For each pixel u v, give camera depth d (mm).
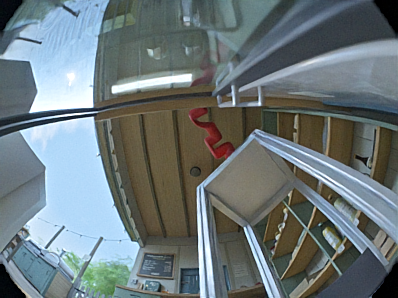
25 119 175
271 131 1645
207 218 458
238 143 2194
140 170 2264
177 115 2070
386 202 67
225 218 2547
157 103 622
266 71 170
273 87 310
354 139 639
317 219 773
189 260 2042
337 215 341
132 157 2207
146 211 2471
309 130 977
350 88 163
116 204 2388
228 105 371
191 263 1977
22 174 448
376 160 298
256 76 205
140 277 1619
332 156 669
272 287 329
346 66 81
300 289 623
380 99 142
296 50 86
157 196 2389
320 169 236
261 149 670
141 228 2403
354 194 134
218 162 2260
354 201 141
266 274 405
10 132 145
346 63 74
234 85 300
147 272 1732
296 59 107
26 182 450
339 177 182
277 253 1275
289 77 189
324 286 549
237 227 2624
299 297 573
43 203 675
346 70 91
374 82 78
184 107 630
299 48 81
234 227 2620
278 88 320
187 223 2495
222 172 648
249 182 704
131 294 917
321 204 441
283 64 130
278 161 645
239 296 1036
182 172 2286
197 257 2103
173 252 2224
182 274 1790
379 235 171
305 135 985
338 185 178
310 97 469
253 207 738
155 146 2173
